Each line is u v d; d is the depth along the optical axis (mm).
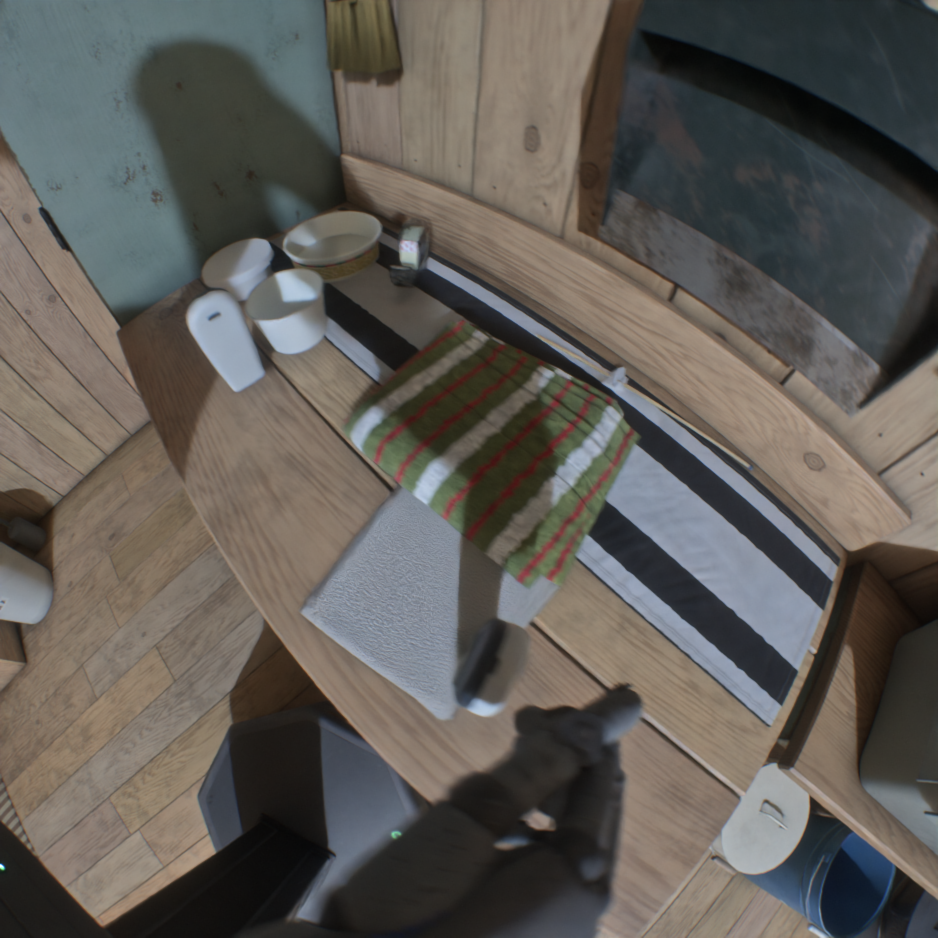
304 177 525
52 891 97
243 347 346
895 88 77
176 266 467
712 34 118
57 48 160
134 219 370
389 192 512
